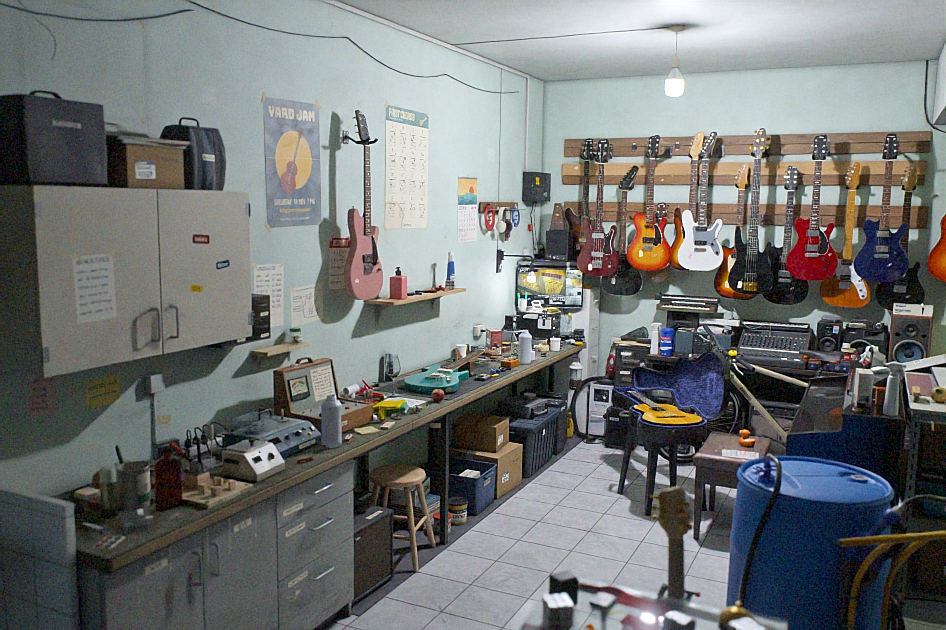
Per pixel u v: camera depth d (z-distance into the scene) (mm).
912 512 3884
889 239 5521
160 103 3210
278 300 3938
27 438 2803
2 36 2620
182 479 3037
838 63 5748
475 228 5819
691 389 5228
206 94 3424
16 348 2534
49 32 2765
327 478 3422
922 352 5548
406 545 4456
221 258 3134
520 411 5700
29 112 2462
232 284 3198
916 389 3908
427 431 5400
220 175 3198
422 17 4508
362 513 3936
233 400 3709
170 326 2930
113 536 2563
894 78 5669
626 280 6473
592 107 6630
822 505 2652
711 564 4286
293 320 4052
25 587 2537
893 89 5679
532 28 4749
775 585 2747
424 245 5180
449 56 5290
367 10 4362
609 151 6562
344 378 4490
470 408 5969
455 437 5307
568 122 6733
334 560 3514
